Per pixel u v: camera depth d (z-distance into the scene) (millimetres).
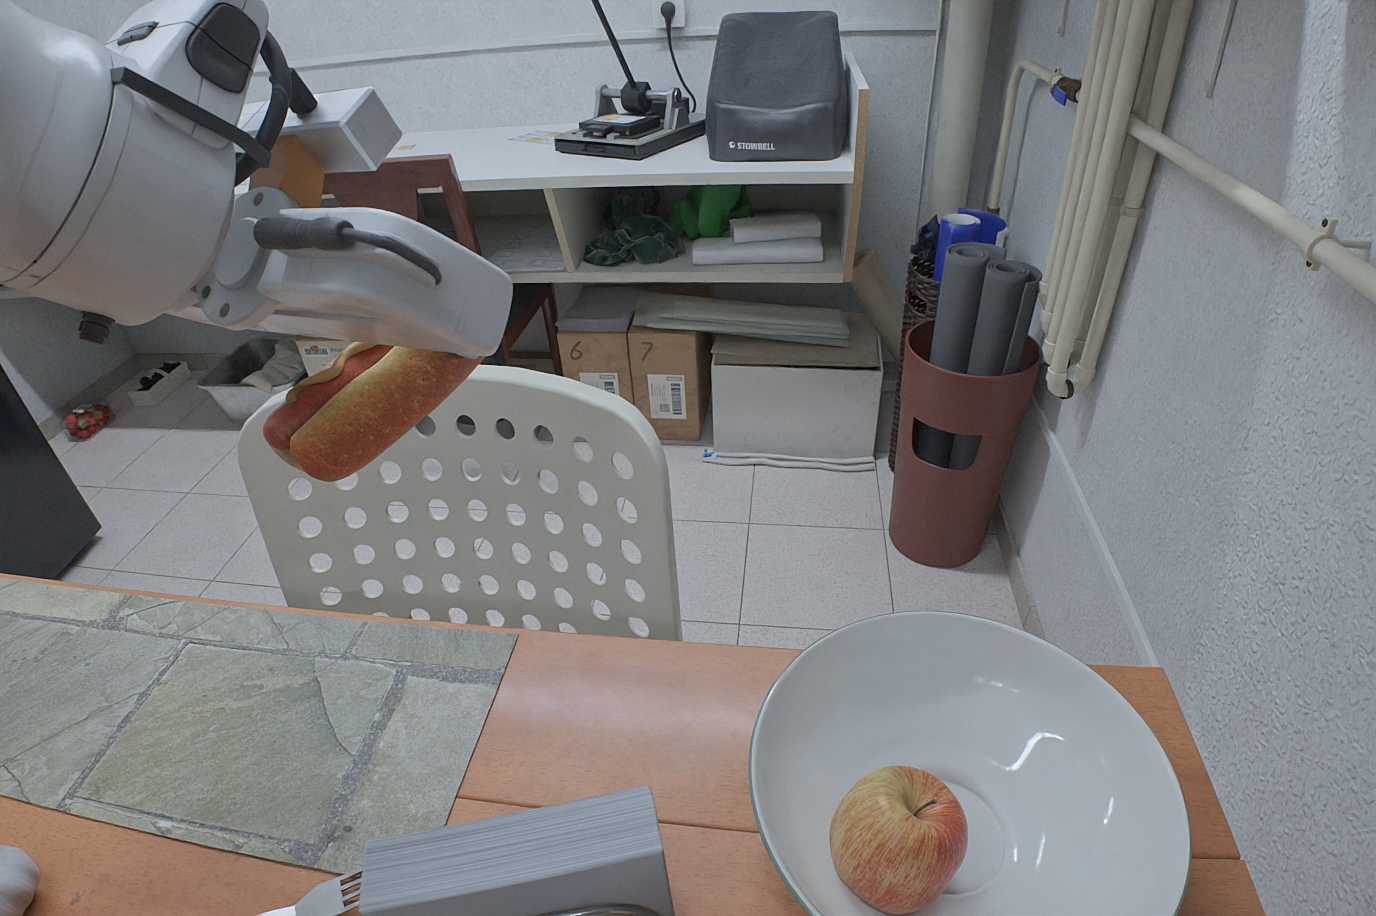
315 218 265
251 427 745
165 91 216
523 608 869
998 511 1730
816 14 1654
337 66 1999
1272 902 668
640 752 524
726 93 1516
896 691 507
